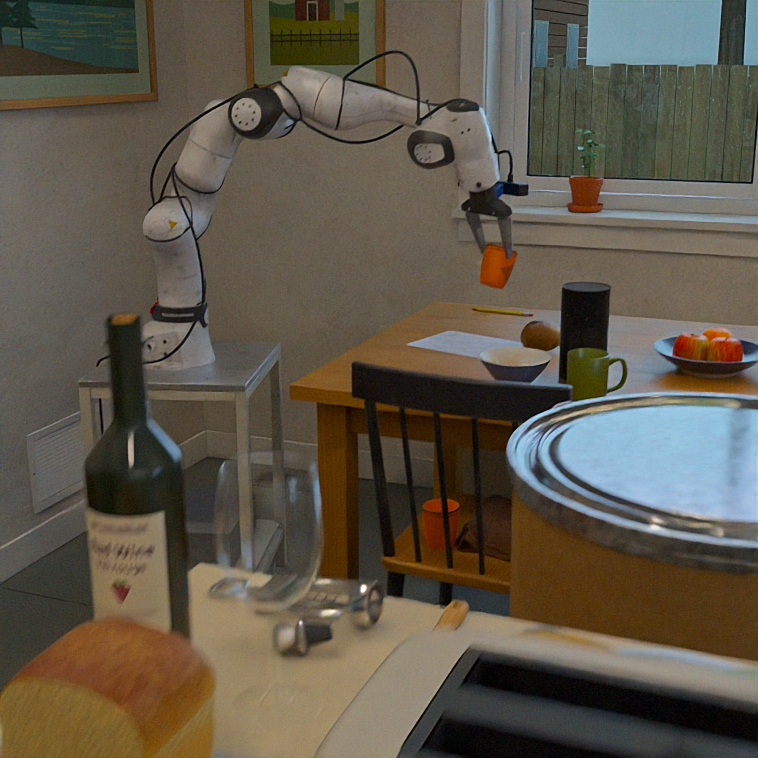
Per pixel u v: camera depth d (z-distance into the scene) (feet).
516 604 4.905
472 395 6.494
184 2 12.264
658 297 11.151
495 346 8.741
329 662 3.110
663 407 5.538
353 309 12.442
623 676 1.841
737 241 10.691
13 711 2.299
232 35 12.151
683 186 11.272
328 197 12.212
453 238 11.796
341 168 12.069
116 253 11.586
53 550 11.034
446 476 10.402
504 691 1.916
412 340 8.963
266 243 12.639
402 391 6.698
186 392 8.337
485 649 1.927
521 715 1.733
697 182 11.214
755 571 3.997
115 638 2.392
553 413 5.462
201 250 12.979
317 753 1.682
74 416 11.165
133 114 11.623
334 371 8.088
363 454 12.812
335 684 3.000
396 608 3.412
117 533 2.807
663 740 1.668
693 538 4.020
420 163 7.928
